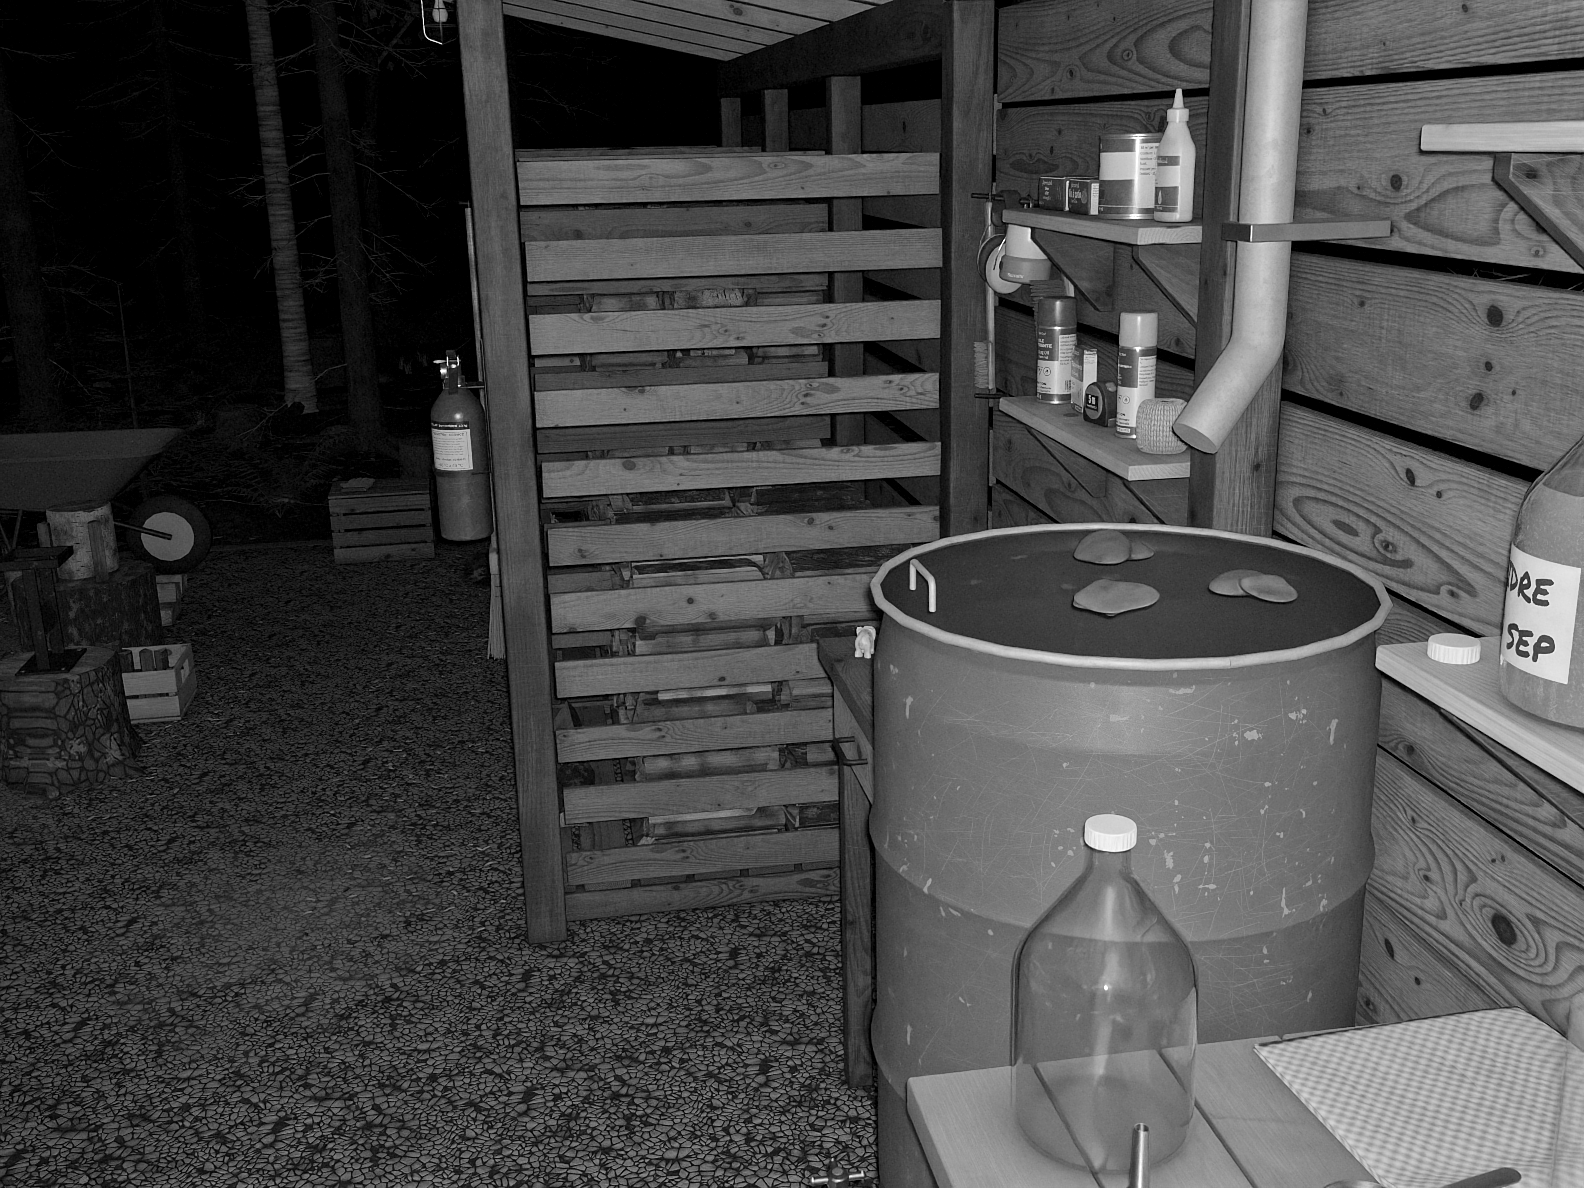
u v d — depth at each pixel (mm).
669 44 6806
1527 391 1597
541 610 3394
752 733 3592
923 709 1700
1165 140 2189
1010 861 1657
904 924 1807
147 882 3961
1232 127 1999
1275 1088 1535
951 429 3445
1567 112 1509
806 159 3271
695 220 4537
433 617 6098
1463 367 1701
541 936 3598
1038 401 2724
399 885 3911
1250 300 1831
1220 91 2027
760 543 3474
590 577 4766
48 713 4483
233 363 11344
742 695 3625
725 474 3419
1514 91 1585
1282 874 1641
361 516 6858
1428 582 1793
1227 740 1578
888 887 1841
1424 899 1849
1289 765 1607
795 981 3427
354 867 4013
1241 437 2108
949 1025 1766
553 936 3604
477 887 3890
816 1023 3265
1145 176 2277
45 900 3881
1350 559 1960
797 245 3315
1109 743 1581
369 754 4749
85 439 6868
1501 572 1658
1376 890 1957
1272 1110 1501
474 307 4496
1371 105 1846
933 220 3814
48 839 4221
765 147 5708
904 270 4135
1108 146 2292
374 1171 2833
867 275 4582
